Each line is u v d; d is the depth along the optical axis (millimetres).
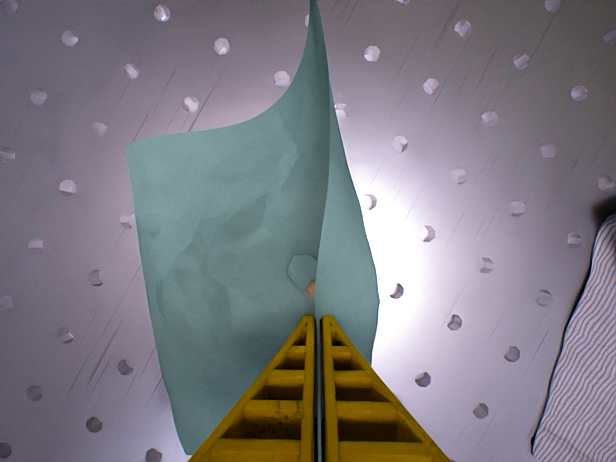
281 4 231
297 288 131
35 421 233
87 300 232
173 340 175
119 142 231
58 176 231
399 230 234
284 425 78
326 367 89
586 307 232
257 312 145
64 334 239
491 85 234
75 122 231
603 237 233
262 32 231
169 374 184
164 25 231
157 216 190
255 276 149
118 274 232
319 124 157
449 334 235
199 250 173
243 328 150
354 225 115
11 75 230
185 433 194
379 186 234
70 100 231
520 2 233
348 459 66
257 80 232
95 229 232
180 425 194
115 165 231
